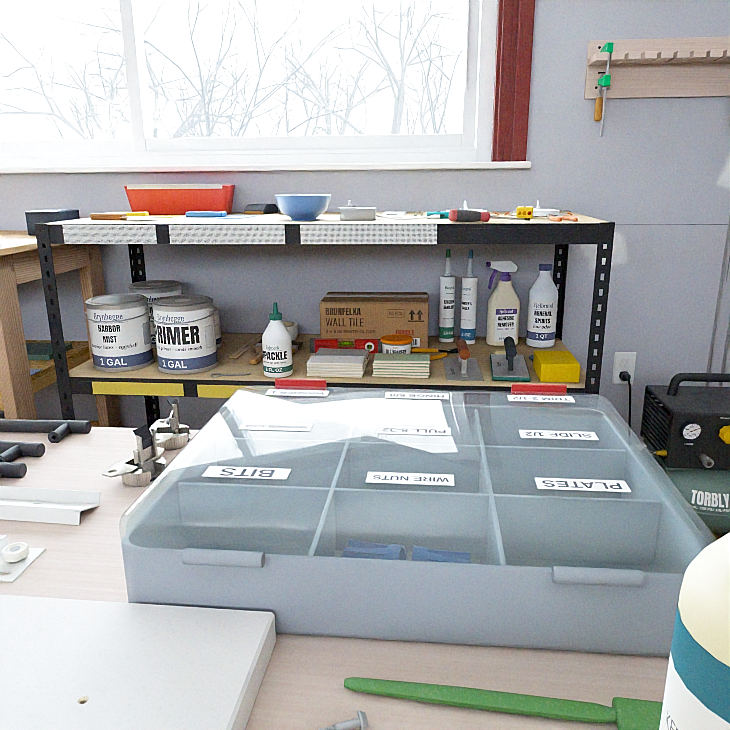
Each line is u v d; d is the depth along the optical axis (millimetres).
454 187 2110
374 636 334
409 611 327
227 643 309
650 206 2066
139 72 2175
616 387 2237
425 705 296
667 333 2170
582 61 1973
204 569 333
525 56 1967
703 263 2098
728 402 1830
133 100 2196
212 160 2217
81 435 611
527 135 2030
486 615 324
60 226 1700
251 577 331
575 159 2050
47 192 2248
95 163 2259
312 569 326
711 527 1779
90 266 2181
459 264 2176
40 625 322
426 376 1773
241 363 1933
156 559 334
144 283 2162
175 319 1787
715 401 1839
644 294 2143
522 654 327
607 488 363
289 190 2165
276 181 2161
